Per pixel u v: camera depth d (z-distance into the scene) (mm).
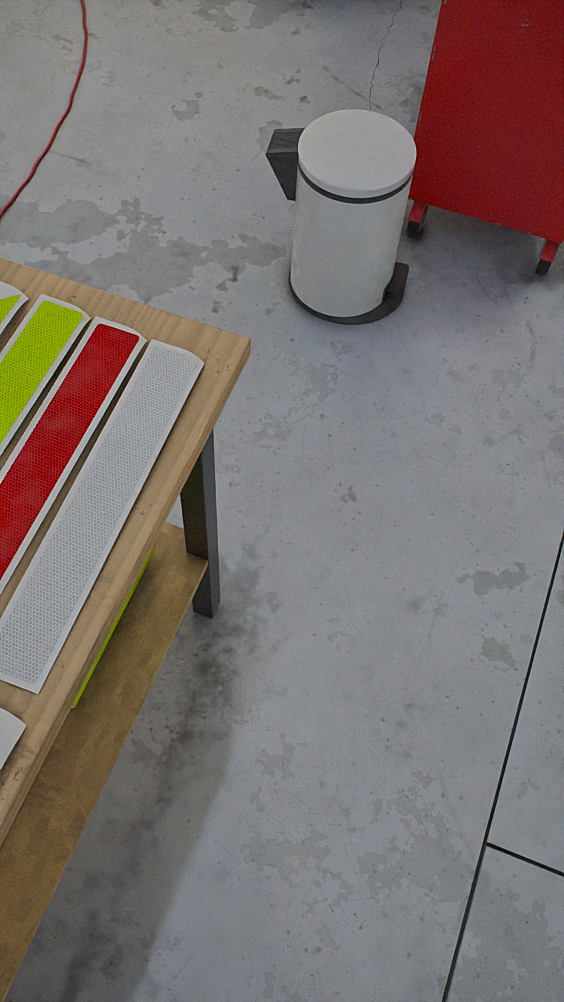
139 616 1579
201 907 1630
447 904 1643
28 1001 1551
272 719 1799
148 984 1568
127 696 1510
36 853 1387
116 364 1148
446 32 1943
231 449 2105
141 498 1067
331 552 1982
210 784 1735
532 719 1814
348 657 1866
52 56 2781
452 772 1758
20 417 1109
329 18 2911
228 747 1770
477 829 1708
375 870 1668
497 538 2010
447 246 2437
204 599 1806
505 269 2402
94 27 2856
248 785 1736
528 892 1657
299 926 1619
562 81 1938
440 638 1892
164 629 1569
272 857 1674
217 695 1820
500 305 2341
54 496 1059
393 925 1624
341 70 2786
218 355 1173
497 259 2419
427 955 1602
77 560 1020
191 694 1820
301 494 2052
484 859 1682
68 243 2406
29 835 1399
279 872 1662
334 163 1956
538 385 2219
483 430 2150
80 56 2785
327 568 1963
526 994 1576
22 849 1389
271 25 2885
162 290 2335
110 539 1034
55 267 2363
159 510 1060
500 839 1700
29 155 2565
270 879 1656
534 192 2191
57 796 1429
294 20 2901
